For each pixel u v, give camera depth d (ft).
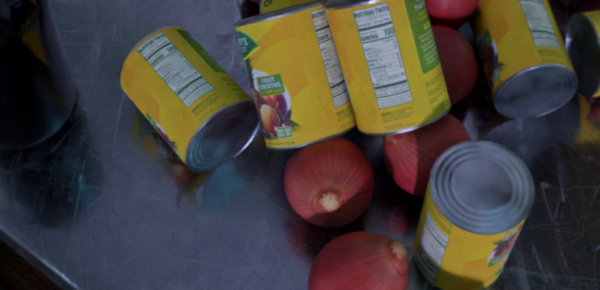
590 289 2.205
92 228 2.317
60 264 2.259
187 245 2.290
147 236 2.304
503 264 2.175
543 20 2.396
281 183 2.390
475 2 2.431
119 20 2.713
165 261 2.265
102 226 2.321
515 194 1.986
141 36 2.676
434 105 2.152
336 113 2.217
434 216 2.008
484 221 1.950
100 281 2.233
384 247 2.014
